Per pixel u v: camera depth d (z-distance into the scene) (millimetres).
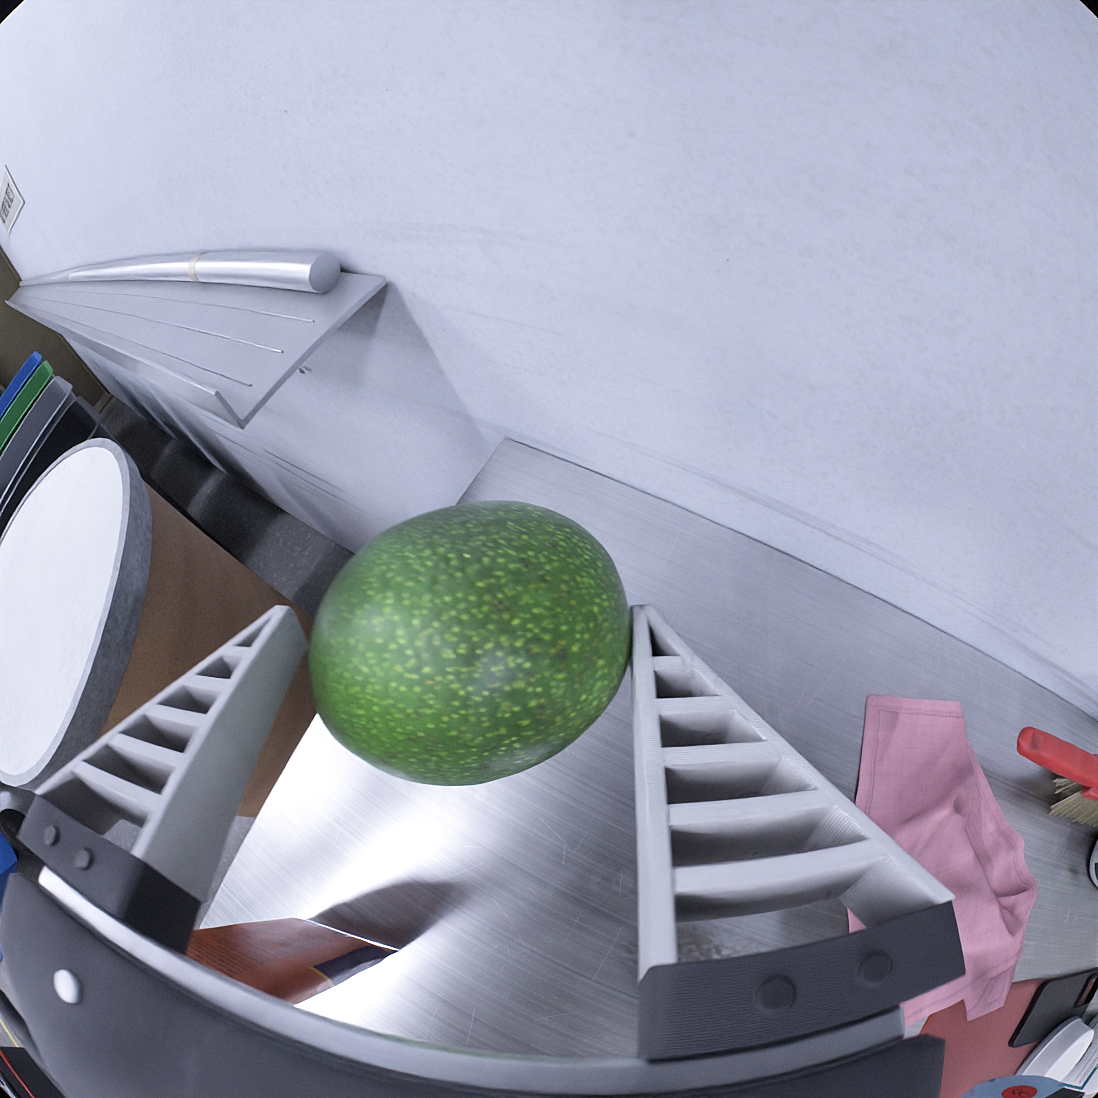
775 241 178
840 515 301
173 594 569
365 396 520
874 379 206
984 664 303
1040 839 223
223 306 350
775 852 65
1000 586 249
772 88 116
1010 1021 137
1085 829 208
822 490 293
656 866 53
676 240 205
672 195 184
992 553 236
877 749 293
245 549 1528
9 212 536
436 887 288
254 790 778
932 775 273
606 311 268
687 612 357
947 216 118
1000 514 211
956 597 287
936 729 285
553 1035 230
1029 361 138
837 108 109
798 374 233
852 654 327
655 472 378
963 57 55
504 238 252
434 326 356
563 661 77
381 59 159
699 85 129
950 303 148
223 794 73
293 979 157
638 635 90
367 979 255
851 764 293
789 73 106
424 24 135
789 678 326
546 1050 224
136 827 1111
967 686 299
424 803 315
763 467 308
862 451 248
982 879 211
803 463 284
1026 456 173
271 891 287
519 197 222
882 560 310
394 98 183
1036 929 182
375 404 525
